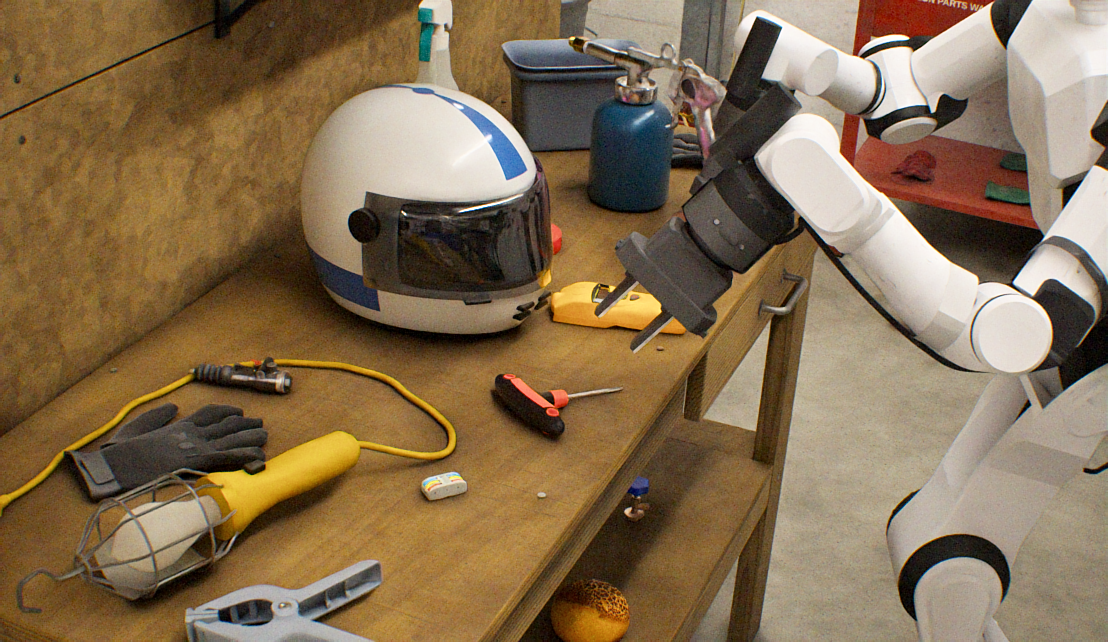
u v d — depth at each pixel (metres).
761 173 1.478
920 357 3.744
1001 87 4.448
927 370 3.686
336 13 1.961
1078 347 1.791
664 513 2.357
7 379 1.496
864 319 3.911
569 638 2.035
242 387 1.620
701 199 1.498
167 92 1.652
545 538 1.414
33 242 1.491
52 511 1.388
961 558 1.869
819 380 3.608
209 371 1.612
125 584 1.299
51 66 1.454
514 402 1.590
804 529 3.051
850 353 3.740
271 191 1.912
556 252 1.972
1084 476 3.288
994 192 4.096
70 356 1.591
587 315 1.791
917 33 3.916
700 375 1.831
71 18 1.465
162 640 1.239
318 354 1.696
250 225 1.883
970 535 1.887
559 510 1.456
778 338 2.410
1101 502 3.196
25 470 1.445
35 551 1.331
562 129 2.279
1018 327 1.438
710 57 4.659
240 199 1.847
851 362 3.698
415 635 1.274
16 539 1.344
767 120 1.469
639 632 2.092
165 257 1.722
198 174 1.748
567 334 1.778
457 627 1.288
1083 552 3.024
